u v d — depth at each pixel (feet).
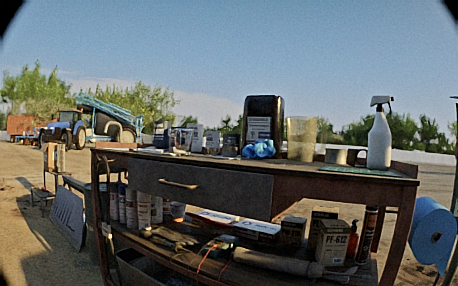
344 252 2.541
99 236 3.724
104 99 118.779
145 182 2.851
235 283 2.289
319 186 1.875
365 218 2.569
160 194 2.716
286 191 2.018
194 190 2.457
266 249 3.203
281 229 3.383
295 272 2.315
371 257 2.833
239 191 2.198
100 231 3.752
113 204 3.794
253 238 3.566
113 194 3.788
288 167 2.172
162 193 2.698
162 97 143.507
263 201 2.081
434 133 124.486
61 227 5.940
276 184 2.063
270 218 2.090
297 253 3.053
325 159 3.273
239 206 2.199
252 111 3.593
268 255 2.552
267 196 2.063
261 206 2.091
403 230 1.478
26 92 80.777
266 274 2.476
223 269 2.528
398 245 1.490
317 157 3.616
